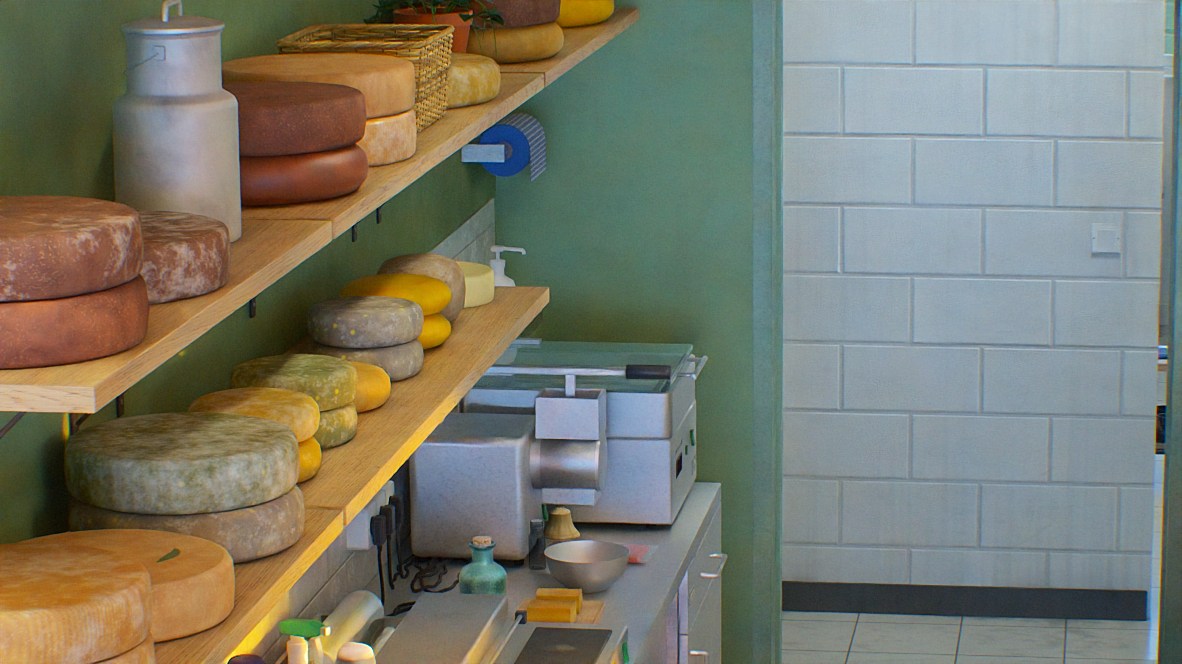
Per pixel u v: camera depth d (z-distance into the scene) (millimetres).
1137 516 9321
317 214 4652
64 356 3620
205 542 4215
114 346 3668
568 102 7768
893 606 9478
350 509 4727
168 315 3912
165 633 4025
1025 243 9217
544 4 6492
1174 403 7679
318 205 4733
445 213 7237
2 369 3609
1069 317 9239
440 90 5608
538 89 6262
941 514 9412
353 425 5093
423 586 6455
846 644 9192
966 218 9230
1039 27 9089
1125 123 9104
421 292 5760
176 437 4474
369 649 5330
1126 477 9304
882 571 9474
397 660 5579
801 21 9193
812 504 9467
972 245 9242
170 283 3982
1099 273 9200
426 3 6469
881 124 9215
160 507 4344
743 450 7869
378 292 5749
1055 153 9152
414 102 5436
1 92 4277
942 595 9448
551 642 5822
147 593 3771
